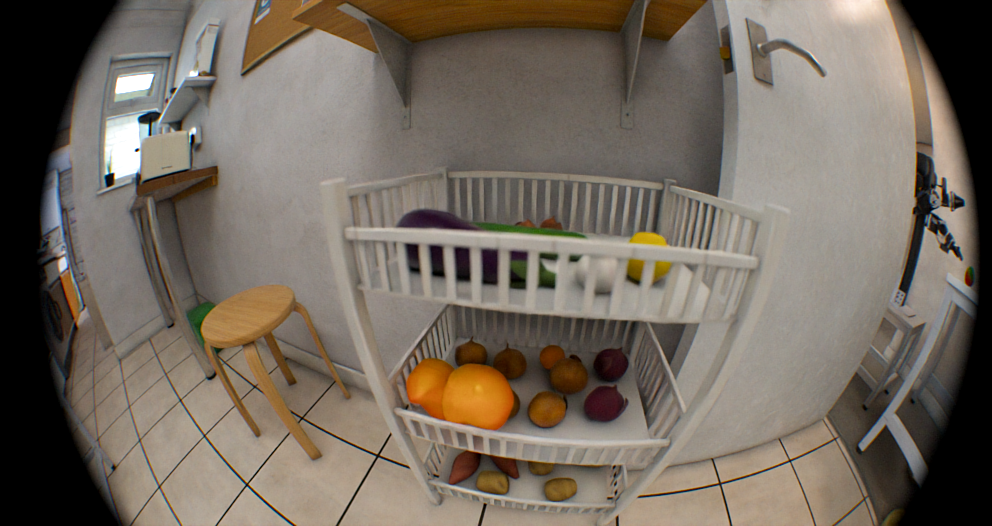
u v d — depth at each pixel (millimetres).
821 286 303
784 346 363
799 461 355
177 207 862
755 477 399
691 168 426
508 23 369
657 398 370
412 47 427
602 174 468
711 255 183
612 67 389
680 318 211
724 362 209
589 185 446
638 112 412
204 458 319
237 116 550
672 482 494
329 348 810
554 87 425
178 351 675
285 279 739
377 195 301
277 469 440
